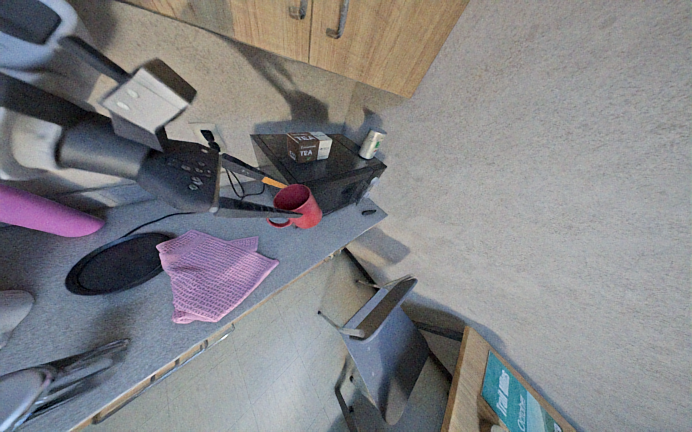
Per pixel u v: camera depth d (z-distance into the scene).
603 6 0.225
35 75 0.070
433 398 0.903
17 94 0.064
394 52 0.302
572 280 0.368
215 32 0.159
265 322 0.937
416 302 0.905
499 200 0.411
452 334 0.664
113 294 0.315
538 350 0.494
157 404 0.653
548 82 0.285
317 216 0.294
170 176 0.112
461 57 0.356
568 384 0.468
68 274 0.304
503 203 0.408
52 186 0.350
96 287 0.306
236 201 0.153
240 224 0.506
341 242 0.567
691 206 0.236
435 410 0.870
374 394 0.577
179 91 0.088
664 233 0.260
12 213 0.273
